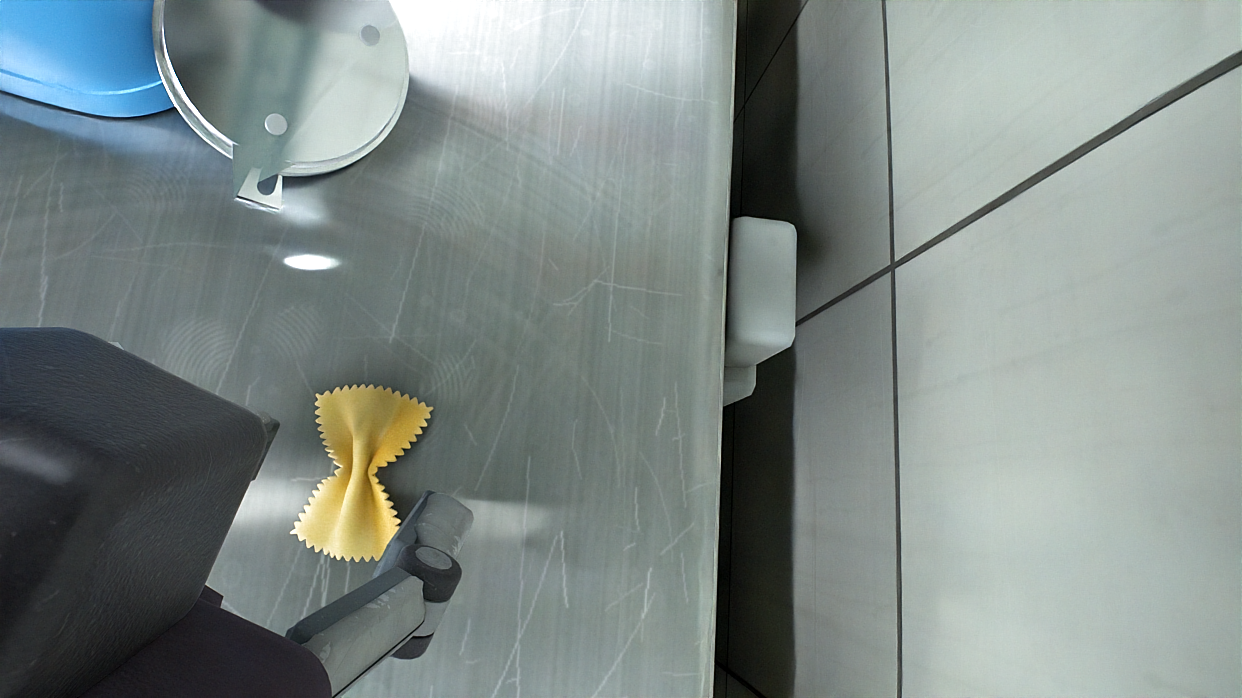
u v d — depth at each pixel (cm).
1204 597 14.3
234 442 5.8
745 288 21.6
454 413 18.4
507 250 19.6
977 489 21.7
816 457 33.5
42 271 17.5
